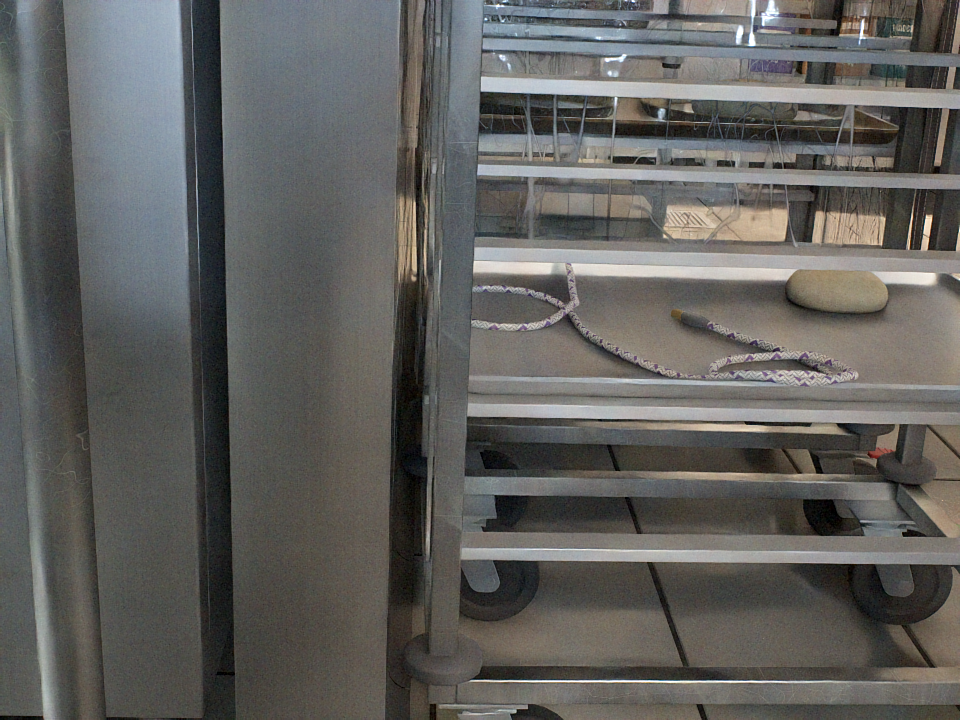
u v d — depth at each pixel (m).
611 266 1.459
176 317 0.993
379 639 1.060
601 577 1.705
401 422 2.049
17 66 0.729
